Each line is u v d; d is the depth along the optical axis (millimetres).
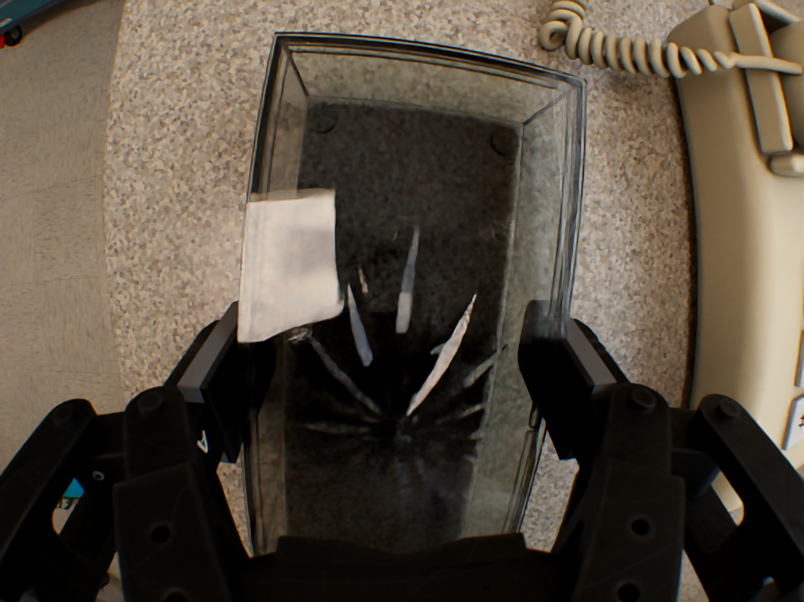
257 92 106
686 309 129
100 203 919
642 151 119
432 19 107
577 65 113
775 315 90
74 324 954
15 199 871
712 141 99
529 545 136
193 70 102
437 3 106
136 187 105
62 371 966
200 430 64
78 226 918
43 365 955
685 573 155
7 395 948
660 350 130
